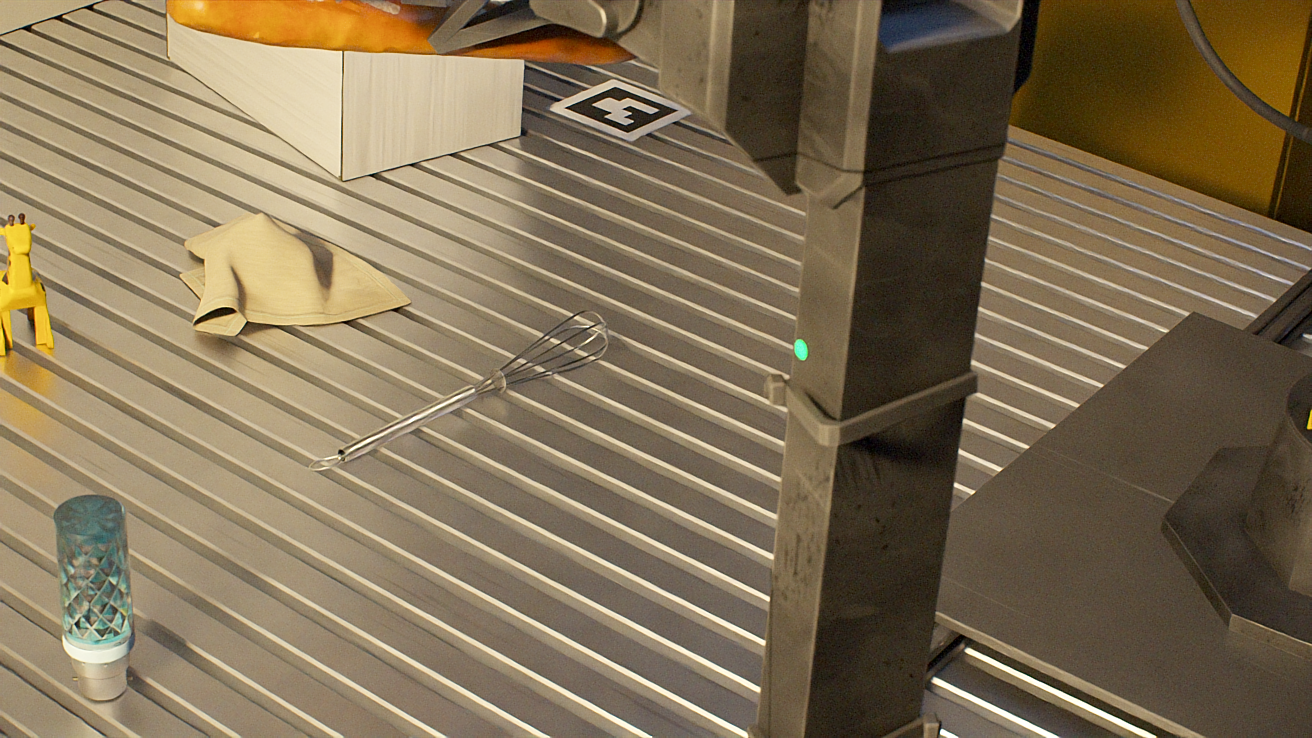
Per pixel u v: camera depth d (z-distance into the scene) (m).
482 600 1.066
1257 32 2.073
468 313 1.307
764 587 1.089
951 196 0.510
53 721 0.954
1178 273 1.431
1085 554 1.088
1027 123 2.270
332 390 1.228
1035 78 2.245
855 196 0.497
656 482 1.164
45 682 0.982
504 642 1.033
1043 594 1.055
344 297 1.306
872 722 0.578
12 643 0.999
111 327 1.259
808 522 0.542
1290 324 1.339
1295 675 1.011
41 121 1.498
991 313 1.362
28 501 1.114
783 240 1.424
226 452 1.155
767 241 1.421
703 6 0.481
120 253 1.338
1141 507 1.130
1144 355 1.273
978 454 1.214
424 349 1.266
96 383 1.205
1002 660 1.051
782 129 0.499
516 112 1.521
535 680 1.014
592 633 1.045
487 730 0.976
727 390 1.261
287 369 1.246
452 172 1.474
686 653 1.039
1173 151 2.176
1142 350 1.340
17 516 1.087
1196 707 0.985
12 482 1.117
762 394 1.252
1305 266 1.458
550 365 1.261
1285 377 1.264
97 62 1.594
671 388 1.250
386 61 1.428
